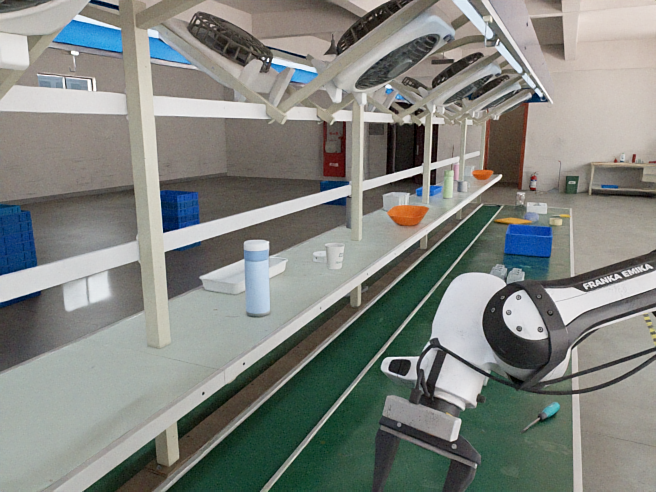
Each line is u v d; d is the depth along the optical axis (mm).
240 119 16761
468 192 4206
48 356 1194
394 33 1476
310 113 1923
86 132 12179
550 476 1297
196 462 1349
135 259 1190
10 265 4687
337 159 15349
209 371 1121
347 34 1585
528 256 3507
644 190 11951
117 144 13052
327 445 1422
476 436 1465
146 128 1129
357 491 1243
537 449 1406
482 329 677
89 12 1121
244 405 1604
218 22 1791
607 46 12081
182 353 1210
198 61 1706
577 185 12691
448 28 1606
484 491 1243
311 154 15954
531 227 3821
